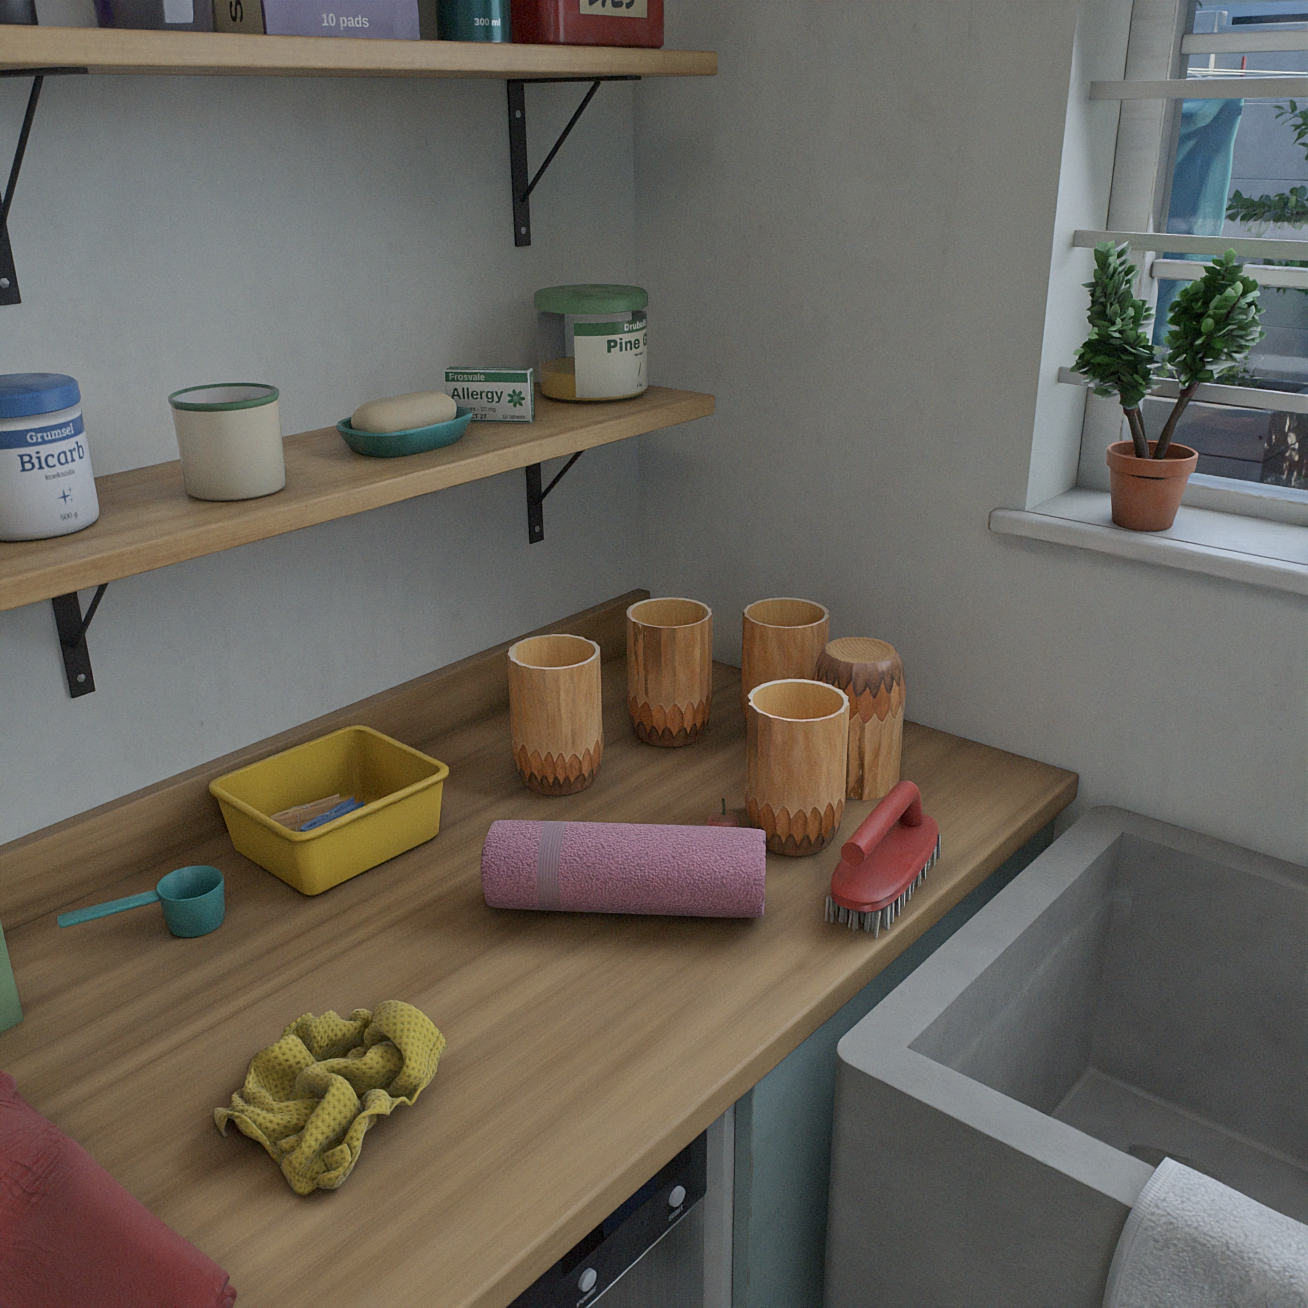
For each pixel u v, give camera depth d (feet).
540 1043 3.280
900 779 4.543
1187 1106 4.494
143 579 3.903
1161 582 4.190
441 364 4.572
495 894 3.672
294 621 4.360
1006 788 4.476
